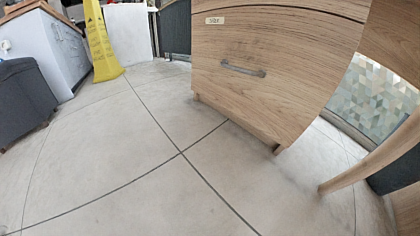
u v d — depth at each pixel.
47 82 0.432
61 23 0.460
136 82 0.737
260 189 0.180
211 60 0.295
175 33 0.967
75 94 0.696
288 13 0.089
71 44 0.708
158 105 0.469
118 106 0.479
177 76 0.793
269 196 0.162
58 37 0.438
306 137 0.271
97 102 0.531
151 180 0.218
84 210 0.136
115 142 0.305
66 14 1.213
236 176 0.216
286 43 0.121
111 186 0.196
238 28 0.182
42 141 0.272
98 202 0.159
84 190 0.173
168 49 1.213
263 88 0.203
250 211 0.148
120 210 0.156
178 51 1.074
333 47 0.056
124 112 0.436
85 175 0.205
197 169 0.240
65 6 1.078
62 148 0.263
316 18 0.057
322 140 0.241
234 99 0.288
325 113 0.332
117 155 0.268
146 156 0.270
